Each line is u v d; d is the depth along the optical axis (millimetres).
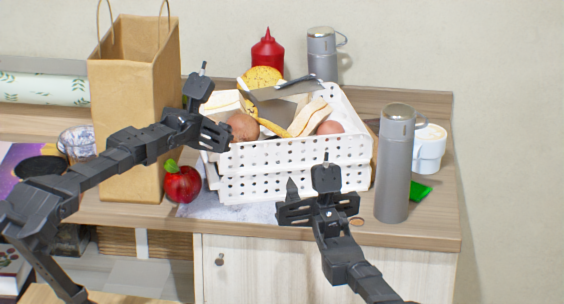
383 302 1335
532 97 2258
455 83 2264
